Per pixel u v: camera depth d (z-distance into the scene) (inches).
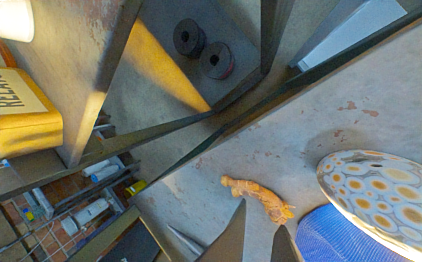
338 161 2.69
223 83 26.76
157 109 49.26
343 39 19.29
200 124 42.38
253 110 26.22
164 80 43.70
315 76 11.35
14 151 5.07
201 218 6.94
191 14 25.59
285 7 7.24
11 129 4.44
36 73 5.27
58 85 4.66
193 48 23.53
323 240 3.78
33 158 6.67
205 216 6.73
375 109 2.91
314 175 3.86
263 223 5.21
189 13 25.70
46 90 5.33
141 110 53.63
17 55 5.66
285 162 4.12
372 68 2.75
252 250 5.93
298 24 25.10
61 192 52.61
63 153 6.92
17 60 5.85
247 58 23.47
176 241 8.97
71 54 3.65
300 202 4.28
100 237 7.86
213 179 5.72
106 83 3.81
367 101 2.92
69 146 6.12
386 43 2.63
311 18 24.09
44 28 3.91
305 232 4.38
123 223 8.98
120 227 8.75
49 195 50.01
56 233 46.15
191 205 6.99
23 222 42.94
